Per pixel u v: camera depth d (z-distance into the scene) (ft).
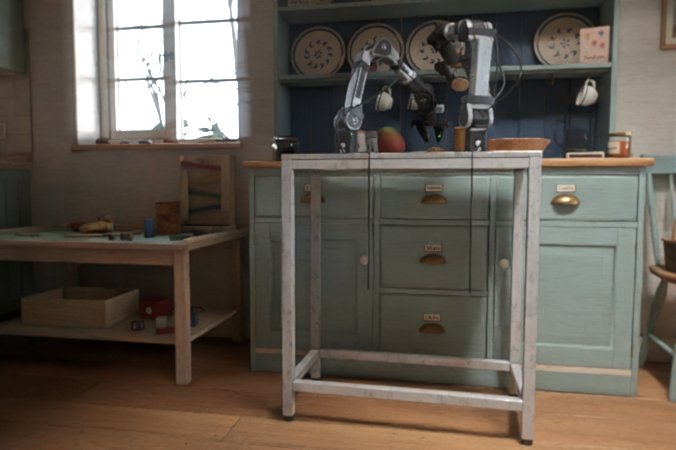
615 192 6.238
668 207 7.534
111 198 9.133
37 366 7.407
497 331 6.596
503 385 6.629
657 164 7.299
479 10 7.634
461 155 5.087
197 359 7.731
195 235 7.494
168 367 7.379
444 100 7.958
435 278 6.693
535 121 7.741
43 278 9.489
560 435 5.362
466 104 5.543
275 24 7.686
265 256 7.090
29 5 9.178
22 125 9.309
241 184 8.677
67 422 5.636
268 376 7.034
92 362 7.584
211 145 8.649
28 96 9.249
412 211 6.690
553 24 7.577
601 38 6.990
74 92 9.129
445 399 5.282
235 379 6.919
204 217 8.504
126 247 6.596
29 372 7.164
